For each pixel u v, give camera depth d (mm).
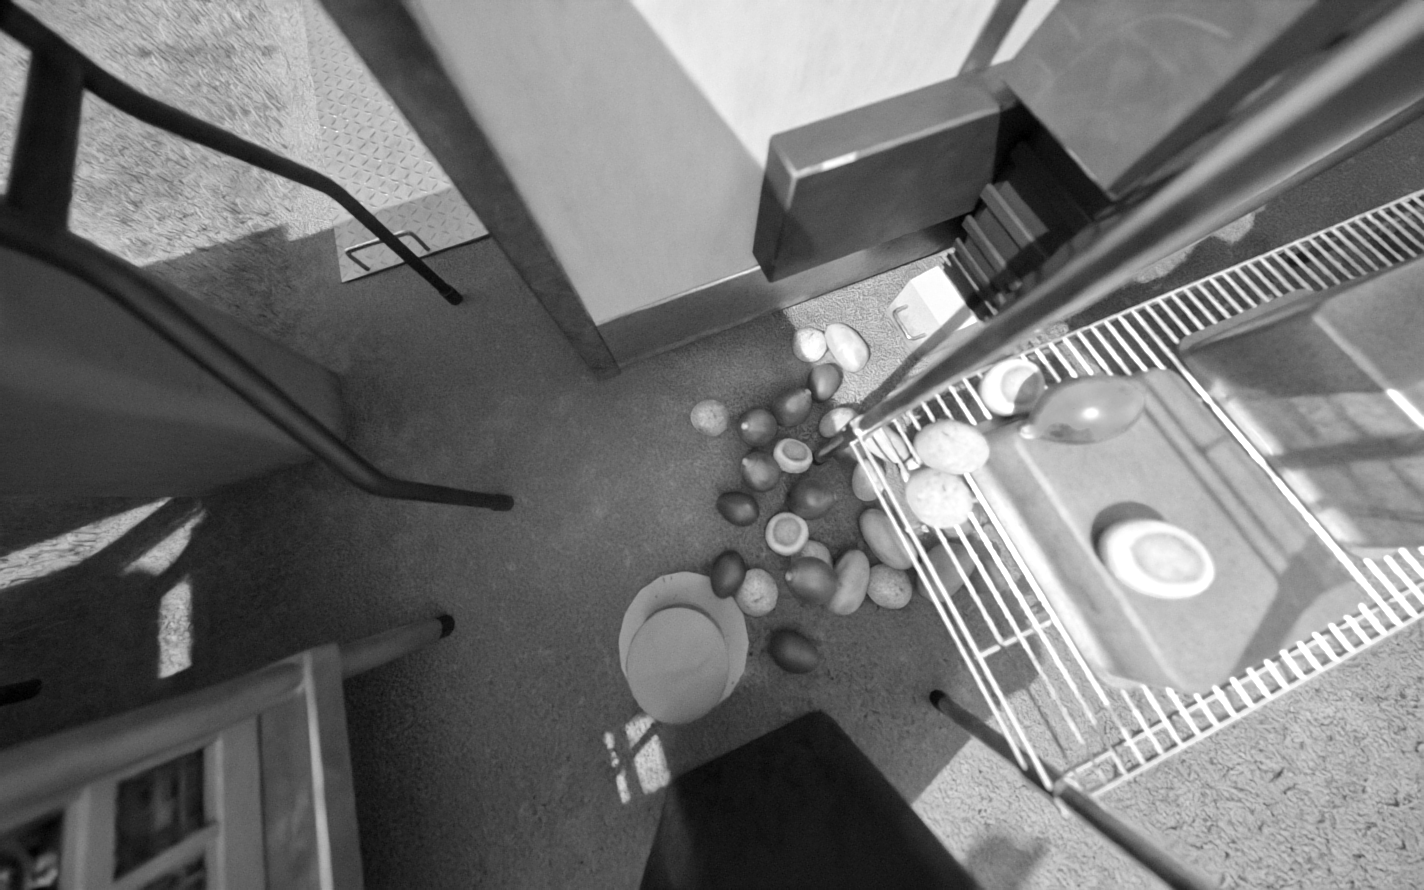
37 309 350
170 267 769
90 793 254
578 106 287
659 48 273
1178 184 138
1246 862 479
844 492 619
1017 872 479
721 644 463
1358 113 101
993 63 396
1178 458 361
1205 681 309
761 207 434
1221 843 484
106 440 428
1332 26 208
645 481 629
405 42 214
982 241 506
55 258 219
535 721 533
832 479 626
